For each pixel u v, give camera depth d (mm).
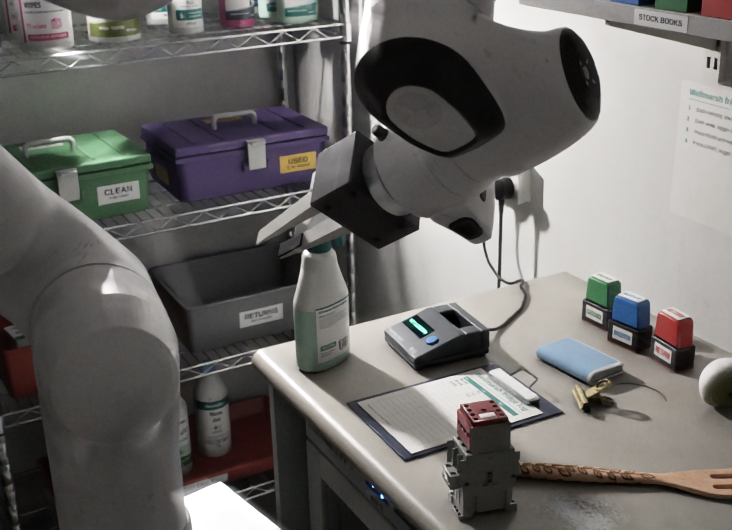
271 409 1597
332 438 1354
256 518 1171
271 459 2574
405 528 1352
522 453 1285
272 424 1606
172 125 2408
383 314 2486
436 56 691
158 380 758
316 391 1446
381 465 1269
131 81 2463
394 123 731
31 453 2632
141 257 2613
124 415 752
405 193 818
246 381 2880
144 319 769
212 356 2802
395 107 720
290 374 1495
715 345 1547
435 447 1298
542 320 1644
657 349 1495
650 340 1538
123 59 2437
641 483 1213
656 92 1551
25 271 827
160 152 2305
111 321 752
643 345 1531
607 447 1293
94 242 853
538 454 1282
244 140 2280
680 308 1596
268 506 2723
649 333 1531
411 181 809
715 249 1509
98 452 809
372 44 708
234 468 2519
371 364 1518
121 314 761
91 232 855
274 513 2693
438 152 750
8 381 2192
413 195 817
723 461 1258
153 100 2503
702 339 1567
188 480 2475
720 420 1347
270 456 2565
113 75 2437
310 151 2369
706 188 1499
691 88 1489
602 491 1206
